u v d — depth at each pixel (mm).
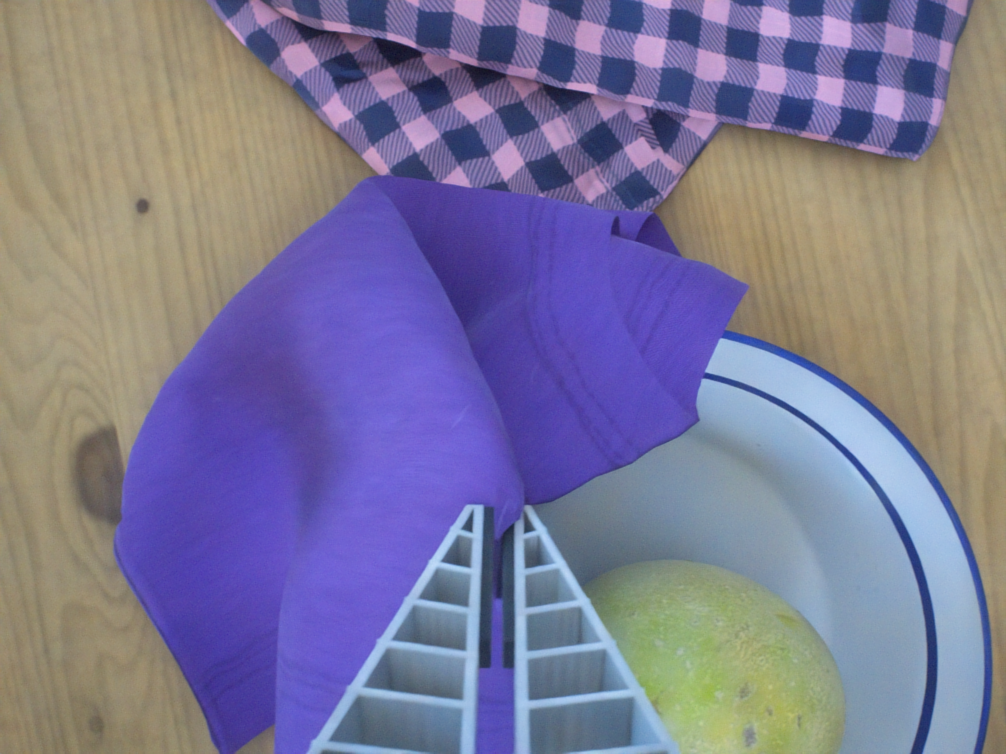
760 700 204
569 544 268
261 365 230
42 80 273
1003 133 290
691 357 230
